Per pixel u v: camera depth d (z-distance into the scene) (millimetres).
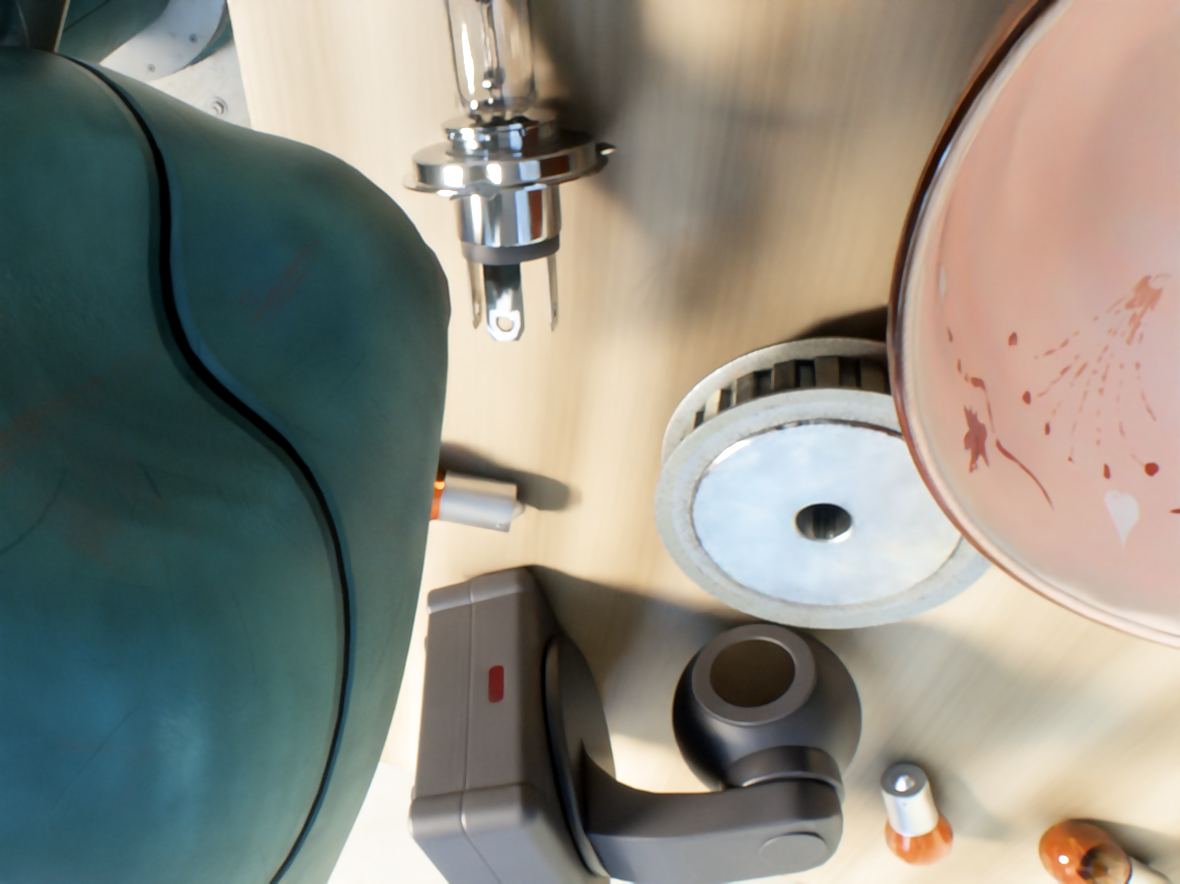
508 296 185
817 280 183
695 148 178
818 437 175
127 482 59
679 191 186
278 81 215
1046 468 134
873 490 176
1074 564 127
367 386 70
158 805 55
